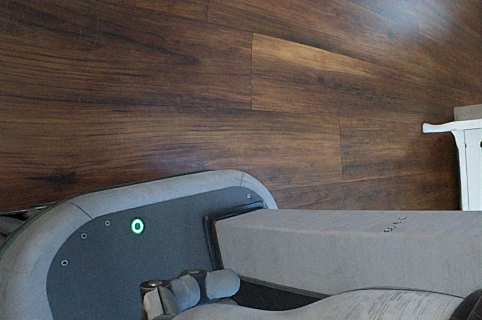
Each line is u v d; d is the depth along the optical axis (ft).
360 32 4.236
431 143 5.640
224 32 2.641
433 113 5.735
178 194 1.596
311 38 3.542
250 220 1.677
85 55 1.668
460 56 6.735
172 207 1.559
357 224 1.408
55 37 1.546
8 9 1.417
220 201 1.821
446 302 0.250
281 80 3.213
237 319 0.246
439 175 5.819
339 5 3.905
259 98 2.996
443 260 1.160
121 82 1.883
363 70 4.279
